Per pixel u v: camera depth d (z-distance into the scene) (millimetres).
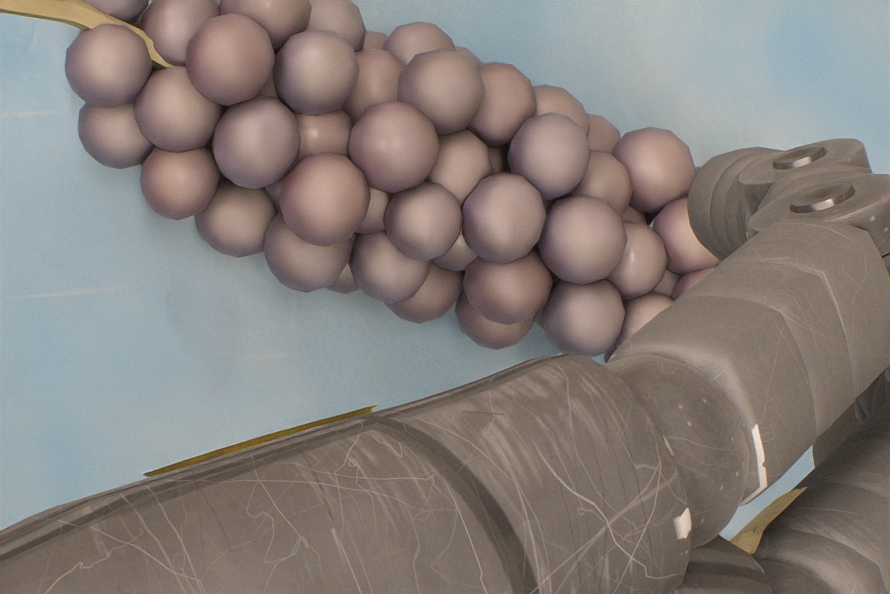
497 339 339
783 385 136
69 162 334
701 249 334
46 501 329
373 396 348
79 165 334
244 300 342
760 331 136
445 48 326
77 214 334
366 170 314
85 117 320
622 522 124
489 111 324
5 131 331
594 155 333
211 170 319
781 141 377
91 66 307
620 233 324
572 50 364
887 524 144
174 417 337
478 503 122
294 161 315
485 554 121
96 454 332
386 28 353
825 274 143
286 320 344
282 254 322
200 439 338
